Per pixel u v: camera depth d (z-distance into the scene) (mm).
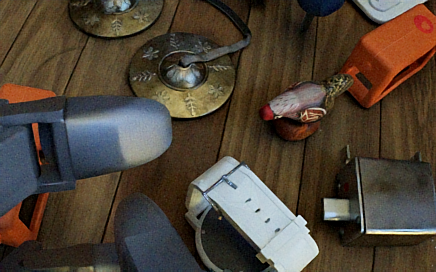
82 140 126
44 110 123
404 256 249
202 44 290
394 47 256
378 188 233
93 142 128
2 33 281
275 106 241
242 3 319
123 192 245
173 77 270
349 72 300
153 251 111
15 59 273
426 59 301
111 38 287
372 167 238
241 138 269
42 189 131
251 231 190
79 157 128
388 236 227
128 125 130
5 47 277
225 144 266
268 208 195
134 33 289
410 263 247
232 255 223
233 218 191
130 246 113
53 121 123
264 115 241
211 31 303
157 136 136
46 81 269
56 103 128
